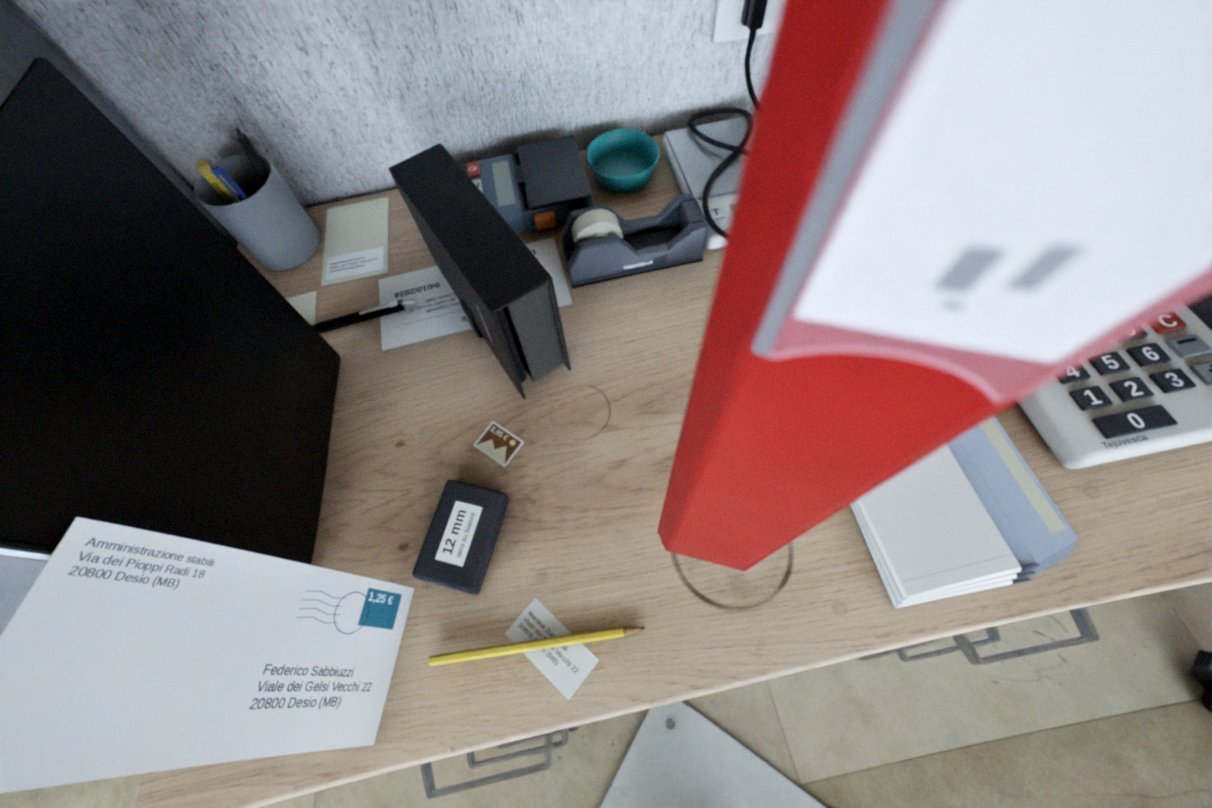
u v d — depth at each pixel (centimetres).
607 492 45.7
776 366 6.5
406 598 42.2
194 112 54.7
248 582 31.9
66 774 24.5
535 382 51.4
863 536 42.4
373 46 52.6
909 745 104.5
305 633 34.6
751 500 11.7
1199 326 45.5
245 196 52.9
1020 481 42.4
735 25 57.5
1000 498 41.9
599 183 62.6
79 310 27.1
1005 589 39.8
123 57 49.5
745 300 5.8
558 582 42.5
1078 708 105.7
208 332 35.9
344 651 36.8
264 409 40.8
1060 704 106.1
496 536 43.9
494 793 105.6
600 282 56.5
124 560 26.9
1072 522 41.8
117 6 46.4
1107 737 103.4
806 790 102.3
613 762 106.6
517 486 46.6
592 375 51.3
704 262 56.9
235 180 57.7
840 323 5.3
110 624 26.2
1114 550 40.6
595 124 65.5
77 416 26.3
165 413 31.4
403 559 44.2
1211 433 41.4
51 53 46.9
